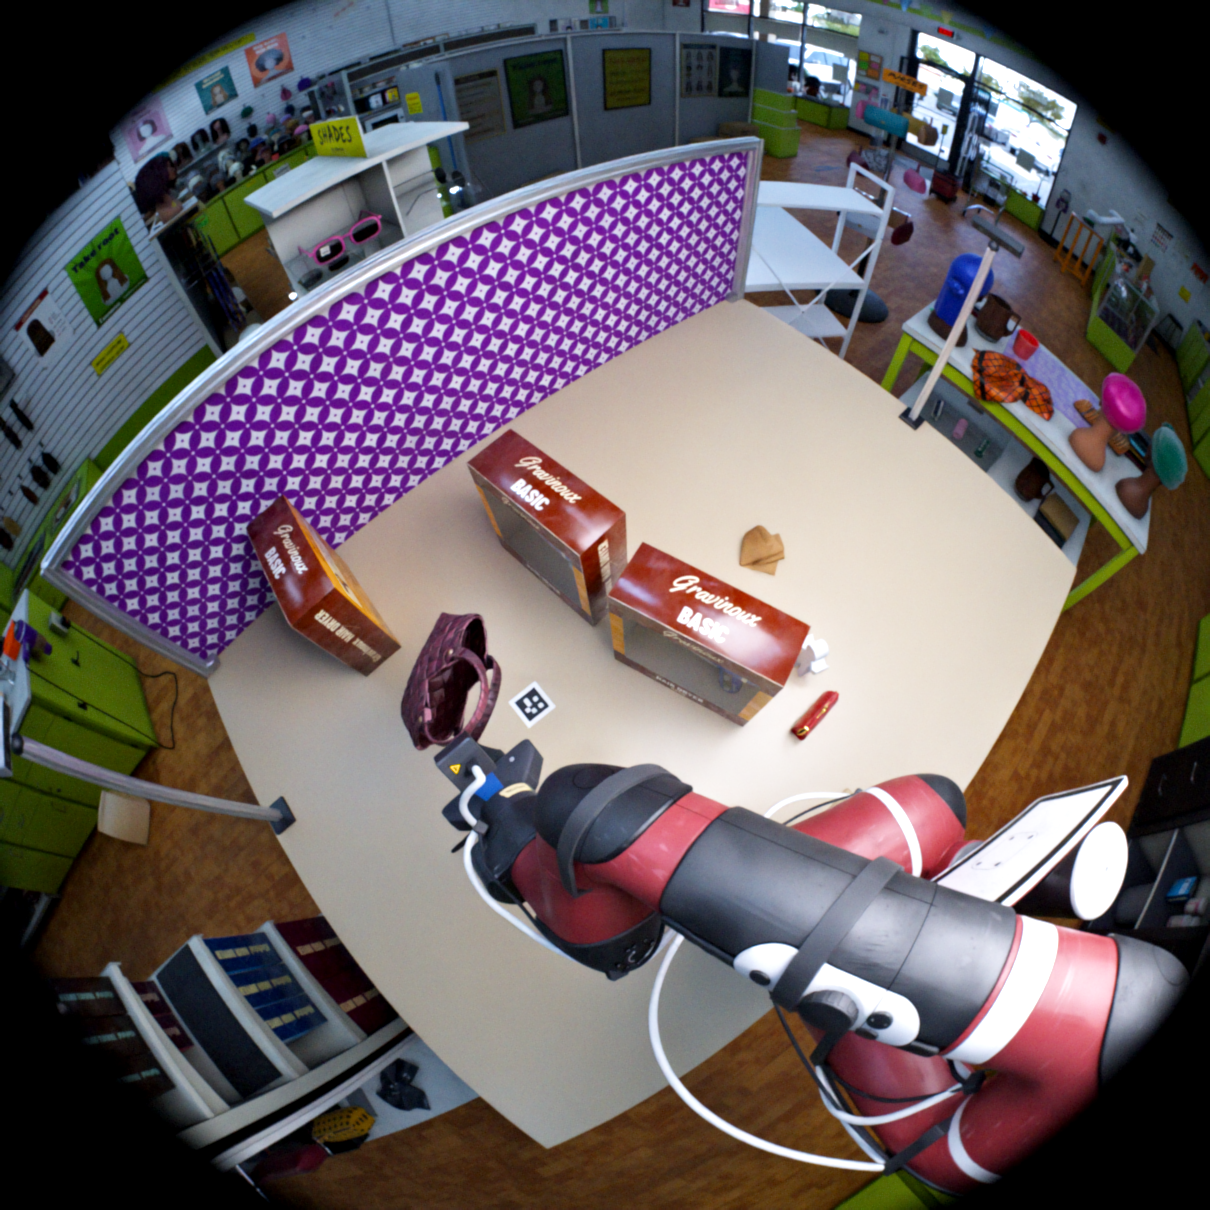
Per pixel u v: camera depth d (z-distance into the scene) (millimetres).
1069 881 236
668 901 241
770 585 1017
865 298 2679
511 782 498
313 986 938
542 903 366
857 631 970
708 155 870
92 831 1483
